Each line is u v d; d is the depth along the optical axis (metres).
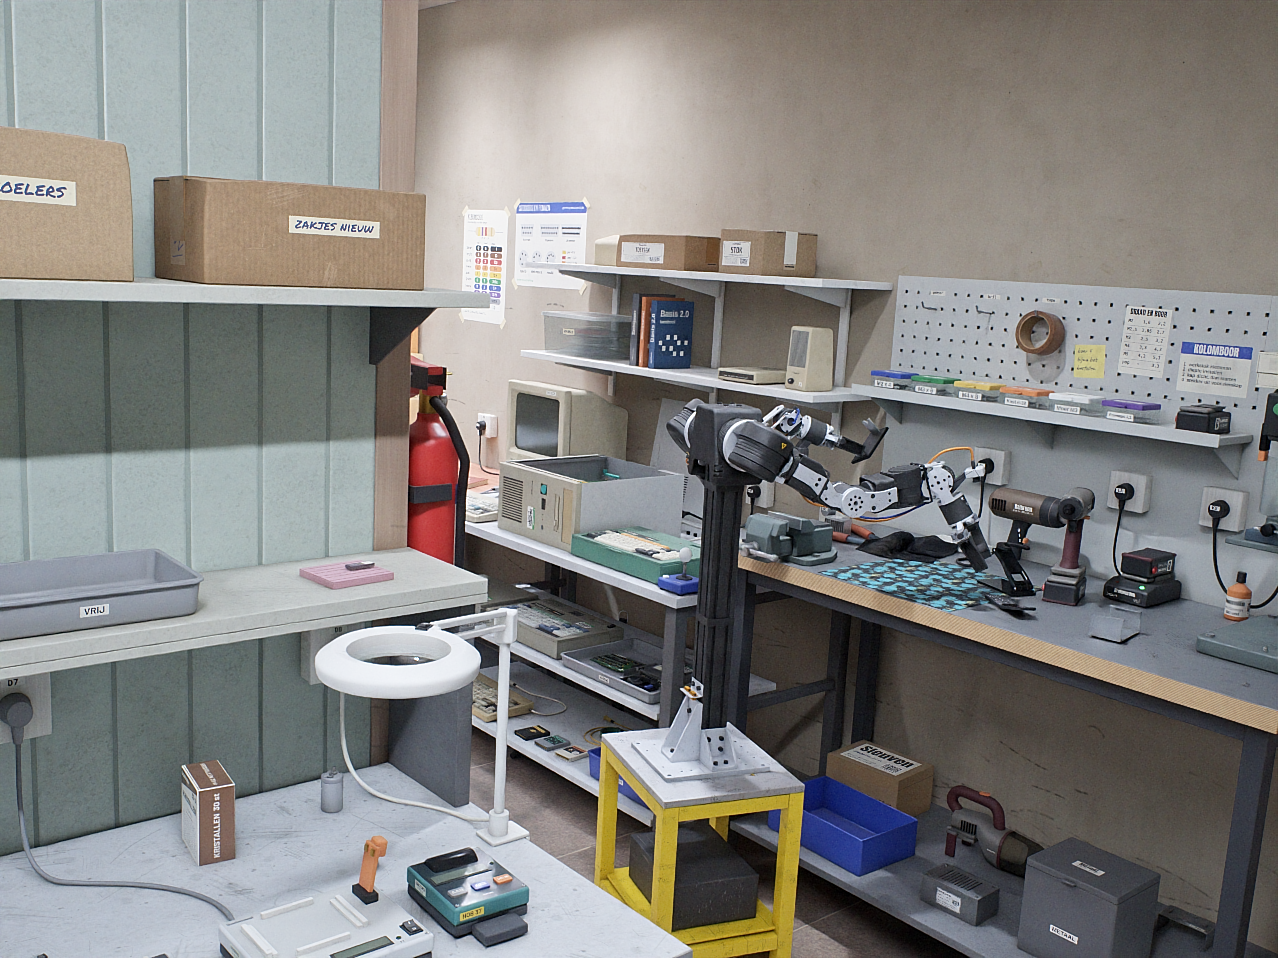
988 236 3.047
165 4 1.490
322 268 1.477
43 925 1.383
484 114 4.667
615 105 4.085
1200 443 2.508
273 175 1.610
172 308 1.556
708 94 3.751
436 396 1.858
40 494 1.493
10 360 1.447
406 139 1.720
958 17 3.066
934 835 3.059
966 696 3.198
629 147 4.047
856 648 3.468
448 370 4.996
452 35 4.793
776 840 2.987
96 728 1.584
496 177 4.638
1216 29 2.593
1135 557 2.643
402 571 1.689
